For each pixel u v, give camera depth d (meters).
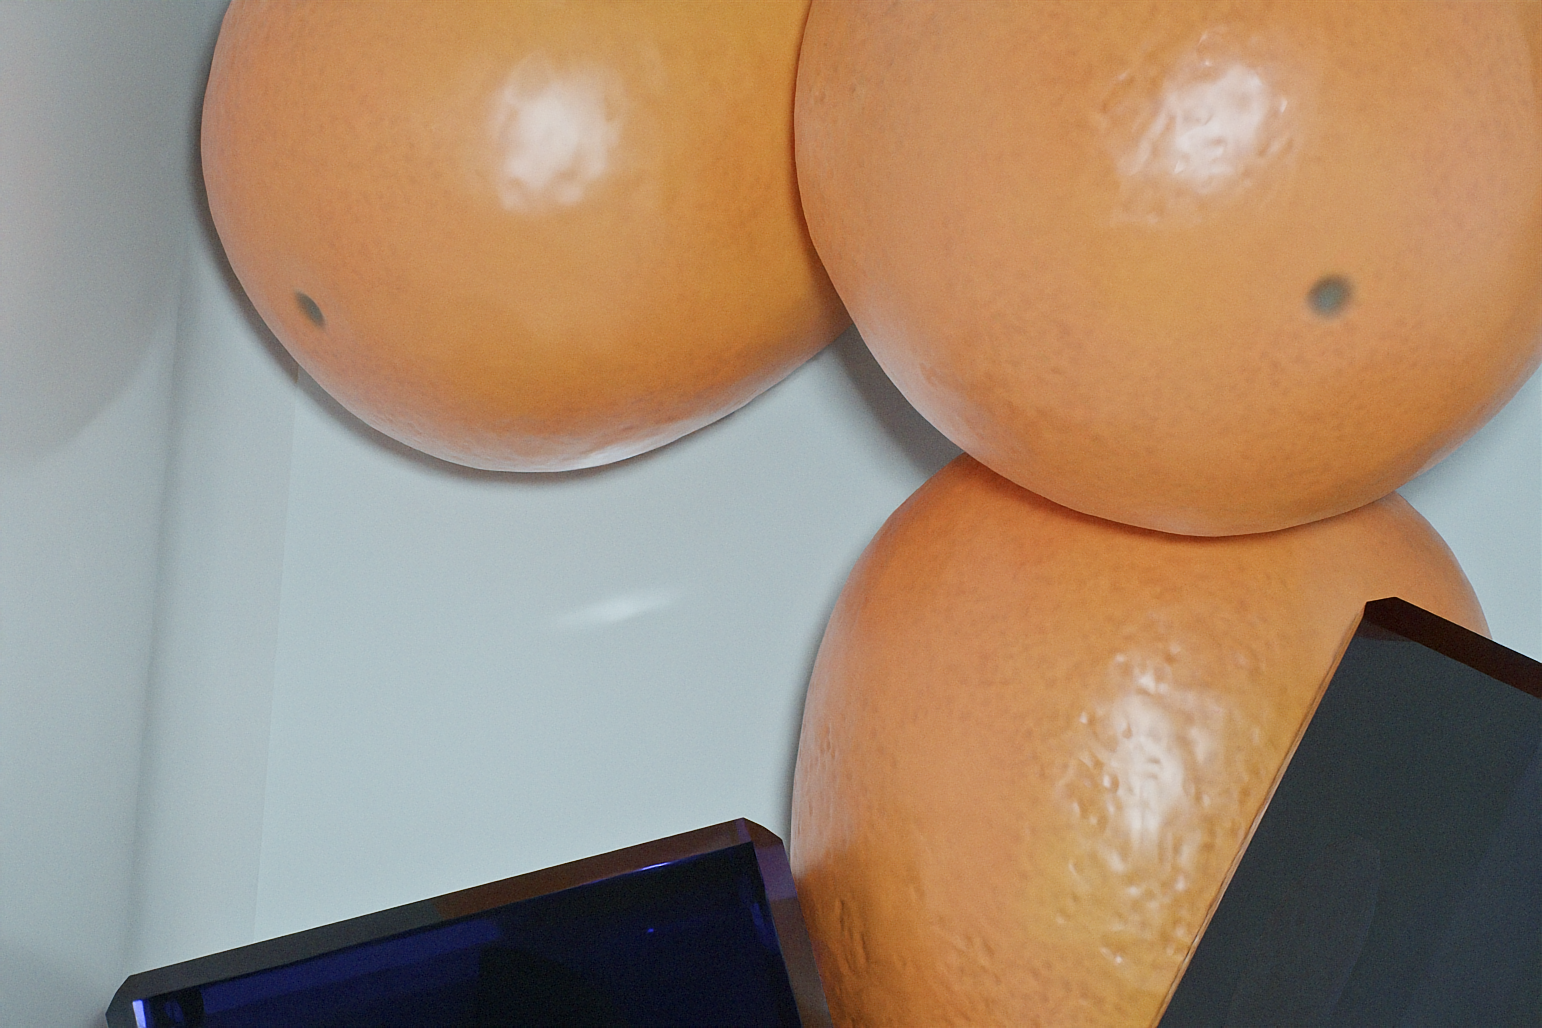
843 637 0.342
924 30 0.305
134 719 0.372
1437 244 0.298
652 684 0.381
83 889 0.360
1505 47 0.300
